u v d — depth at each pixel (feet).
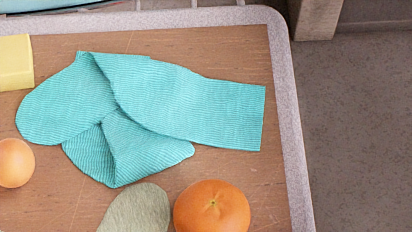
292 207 2.332
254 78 2.564
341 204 5.418
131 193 2.407
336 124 5.732
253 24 2.673
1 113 2.630
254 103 2.500
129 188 2.418
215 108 2.514
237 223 2.168
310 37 6.077
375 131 5.661
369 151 5.589
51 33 2.784
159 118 2.491
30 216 2.424
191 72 2.584
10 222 2.423
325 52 6.056
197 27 2.698
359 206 5.393
